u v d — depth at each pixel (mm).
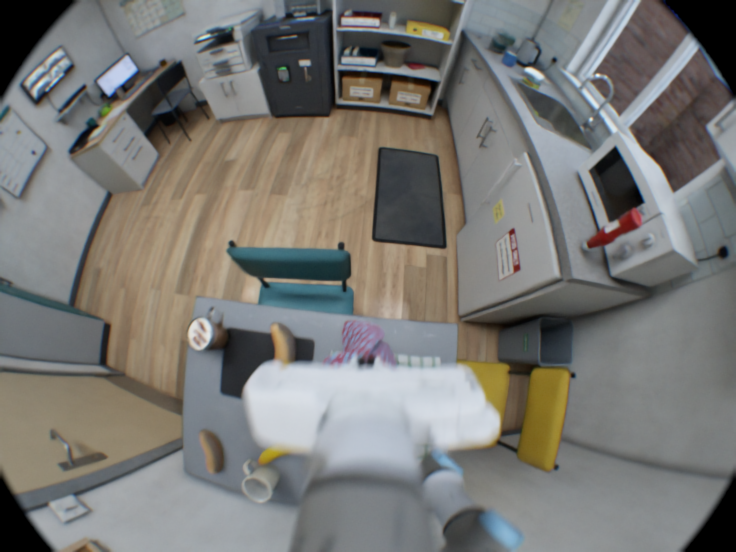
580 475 505
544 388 638
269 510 442
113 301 1275
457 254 1472
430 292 1444
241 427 545
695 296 328
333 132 1774
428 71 1479
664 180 383
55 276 958
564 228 571
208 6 768
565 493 434
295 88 1494
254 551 269
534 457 560
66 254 1073
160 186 1574
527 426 649
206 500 392
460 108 1486
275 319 634
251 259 633
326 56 1244
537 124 722
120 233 1433
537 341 989
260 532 341
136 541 135
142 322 1263
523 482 589
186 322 1297
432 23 1111
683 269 339
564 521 303
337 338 631
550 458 501
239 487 488
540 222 681
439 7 950
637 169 370
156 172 1620
